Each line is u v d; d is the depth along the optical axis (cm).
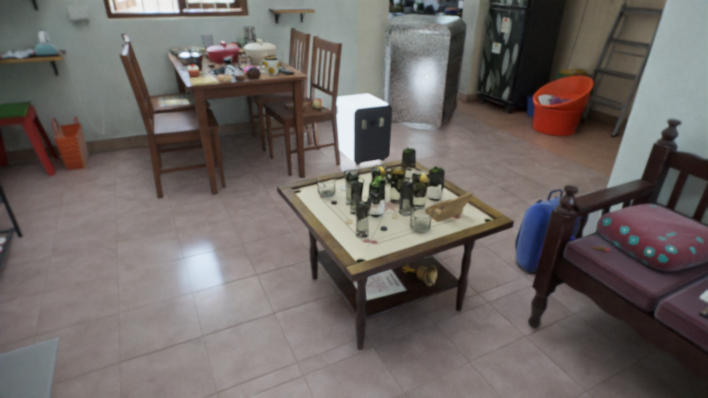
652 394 161.2
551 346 180.7
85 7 307.1
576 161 361.5
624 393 161.3
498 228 169.4
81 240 240.1
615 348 180.7
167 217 264.3
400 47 402.9
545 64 468.6
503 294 209.2
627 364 173.4
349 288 186.5
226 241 243.1
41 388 155.3
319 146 325.1
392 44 404.5
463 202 174.2
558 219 163.2
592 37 454.2
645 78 185.8
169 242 240.7
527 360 173.8
